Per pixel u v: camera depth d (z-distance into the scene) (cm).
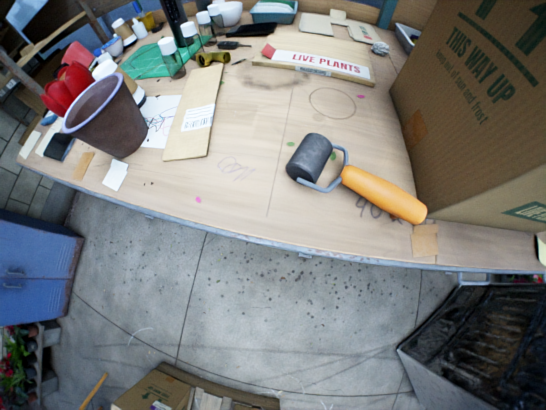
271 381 75.0
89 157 26.3
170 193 22.1
